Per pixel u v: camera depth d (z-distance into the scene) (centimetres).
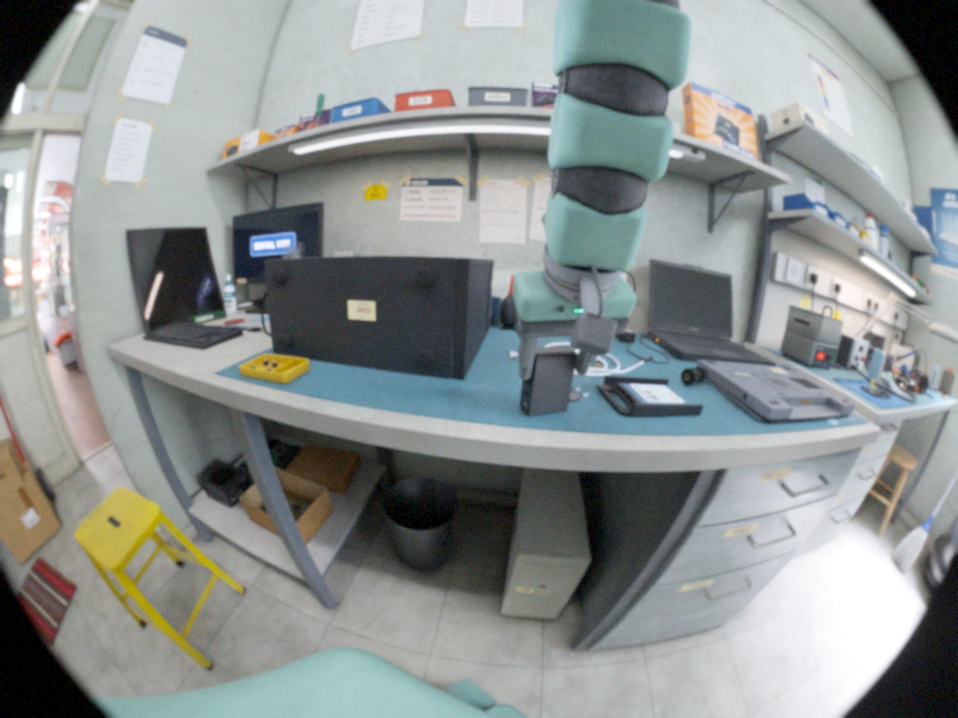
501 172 85.1
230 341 57.4
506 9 64.2
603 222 18.1
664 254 84.4
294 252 87.8
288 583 69.7
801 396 33.1
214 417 93.3
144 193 49.7
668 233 82.2
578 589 78.6
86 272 35.2
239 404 36.0
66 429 59.5
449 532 84.3
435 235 93.8
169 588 45.5
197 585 53.2
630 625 46.1
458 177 87.1
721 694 25.0
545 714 36.7
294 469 96.3
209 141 68.5
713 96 52.1
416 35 71.5
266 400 34.6
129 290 52.6
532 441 31.0
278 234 86.4
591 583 69.8
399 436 32.5
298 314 47.4
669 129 12.7
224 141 75.5
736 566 37.3
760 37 42.7
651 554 39.7
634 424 34.0
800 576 50.4
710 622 45.6
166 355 44.6
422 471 122.2
